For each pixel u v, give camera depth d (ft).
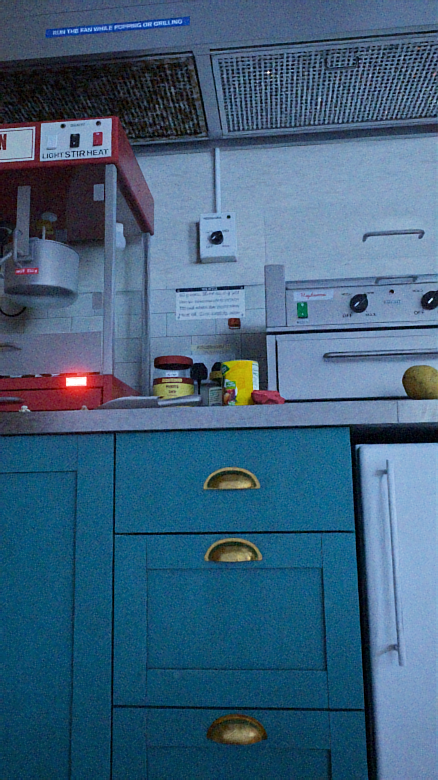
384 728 3.230
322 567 3.360
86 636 3.418
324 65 4.805
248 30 4.533
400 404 3.378
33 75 4.963
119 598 3.435
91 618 3.432
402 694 3.249
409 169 5.819
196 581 3.434
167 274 5.884
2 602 3.521
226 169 6.002
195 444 3.535
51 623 3.474
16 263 4.291
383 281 4.083
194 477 3.505
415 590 3.327
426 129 5.796
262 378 5.601
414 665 3.266
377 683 3.272
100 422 3.527
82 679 3.383
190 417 3.481
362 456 3.478
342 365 3.909
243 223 5.893
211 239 5.677
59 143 4.451
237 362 3.766
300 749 3.241
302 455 3.466
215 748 3.283
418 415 3.359
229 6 4.581
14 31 4.729
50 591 3.504
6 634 3.489
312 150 5.947
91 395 4.147
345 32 4.462
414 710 3.230
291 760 3.237
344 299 4.099
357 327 4.060
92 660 3.394
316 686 3.260
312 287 4.125
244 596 3.396
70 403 4.153
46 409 4.163
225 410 3.468
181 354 5.713
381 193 5.807
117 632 3.406
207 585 3.425
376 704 3.260
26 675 3.441
